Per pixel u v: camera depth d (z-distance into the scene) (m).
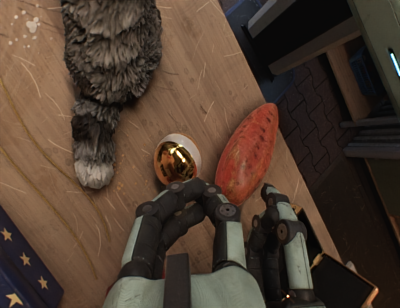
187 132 0.409
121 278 0.145
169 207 0.225
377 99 1.645
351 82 1.554
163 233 0.231
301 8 0.833
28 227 0.330
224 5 1.376
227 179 0.347
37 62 0.330
